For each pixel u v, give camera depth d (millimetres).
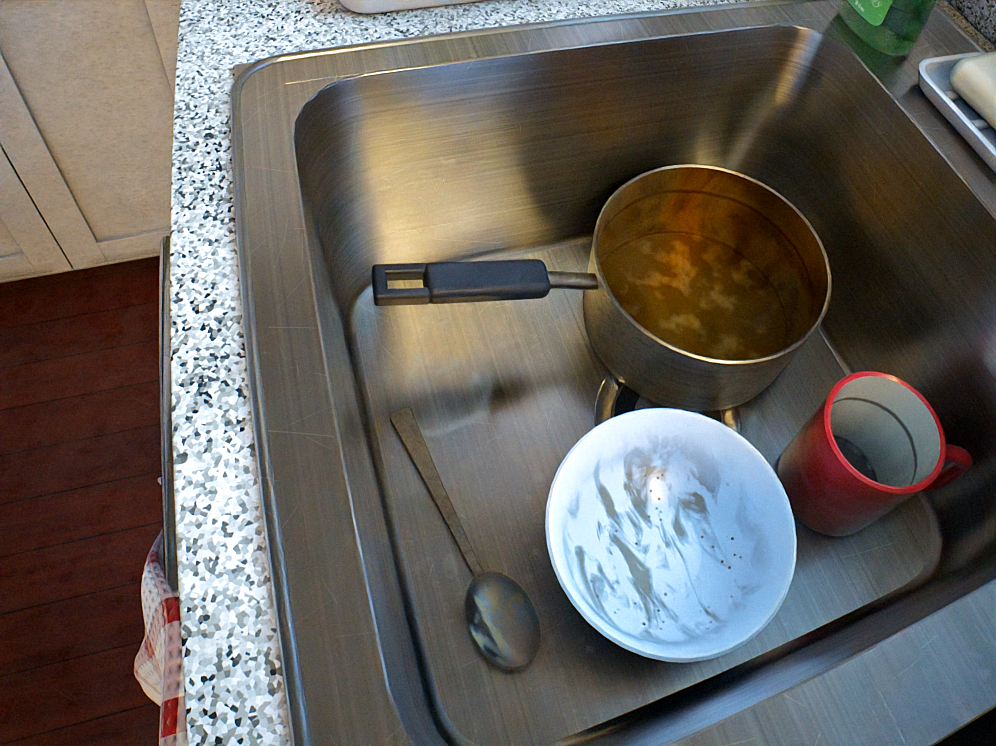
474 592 419
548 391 528
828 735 231
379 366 523
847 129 546
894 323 518
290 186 377
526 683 390
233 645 231
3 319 1216
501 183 554
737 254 633
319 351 314
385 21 489
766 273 616
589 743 359
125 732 836
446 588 422
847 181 553
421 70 460
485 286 472
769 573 409
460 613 413
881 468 491
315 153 448
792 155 609
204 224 356
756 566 425
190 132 398
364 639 237
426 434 492
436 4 502
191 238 349
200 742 209
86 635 905
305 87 431
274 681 225
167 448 339
